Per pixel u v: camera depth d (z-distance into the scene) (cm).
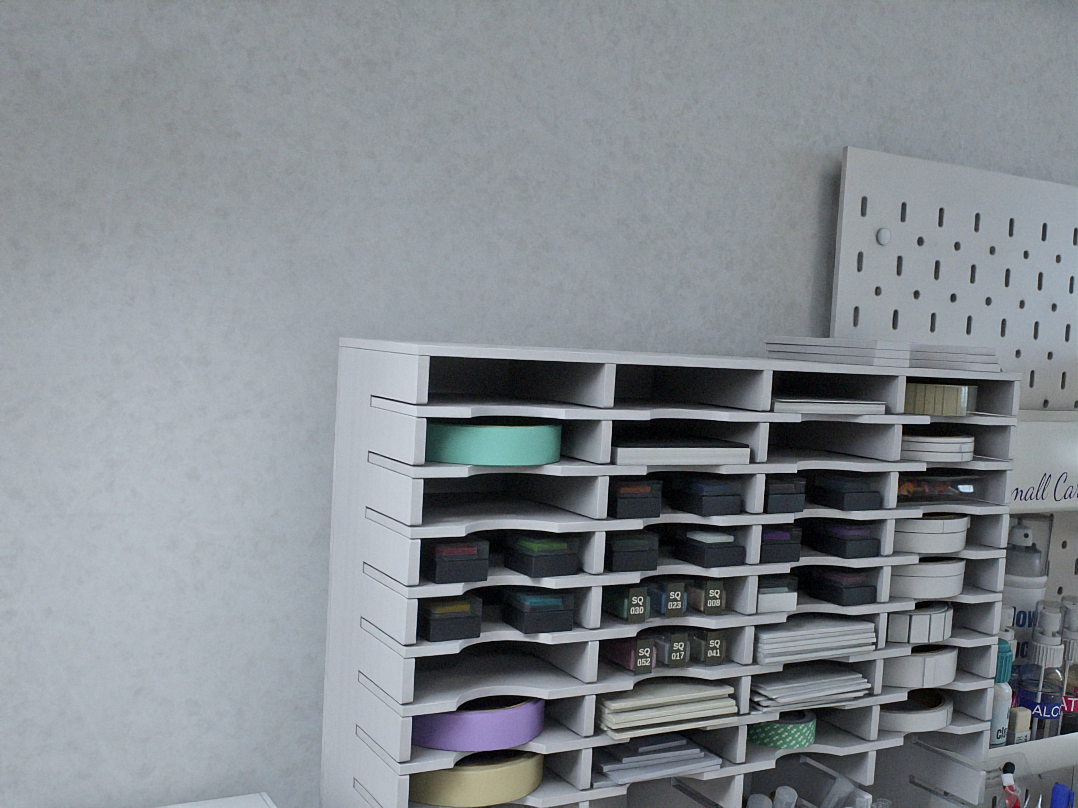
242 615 67.2
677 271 79.9
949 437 72.9
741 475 66.0
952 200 88.7
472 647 66.5
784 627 67.9
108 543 63.3
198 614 66.0
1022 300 93.7
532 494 65.9
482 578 57.4
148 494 64.1
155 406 63.8
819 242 85.8
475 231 72.2
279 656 68.5
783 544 66.7
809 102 84.2
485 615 62.4
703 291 81.1
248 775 68.3
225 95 64.2
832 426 74.3
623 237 77.5
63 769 63.1
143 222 62.7
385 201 69.2
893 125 88.4
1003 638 85.9
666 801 71.8
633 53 76.6
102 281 61.9
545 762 64.2
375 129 68.5
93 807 64.1
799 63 83.4
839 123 85.7
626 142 77.0
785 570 66.4
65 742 63.1
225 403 65.7
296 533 68.4
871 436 71.3
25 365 60.4
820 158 85.1
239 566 66.9
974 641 74.8
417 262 70.6
